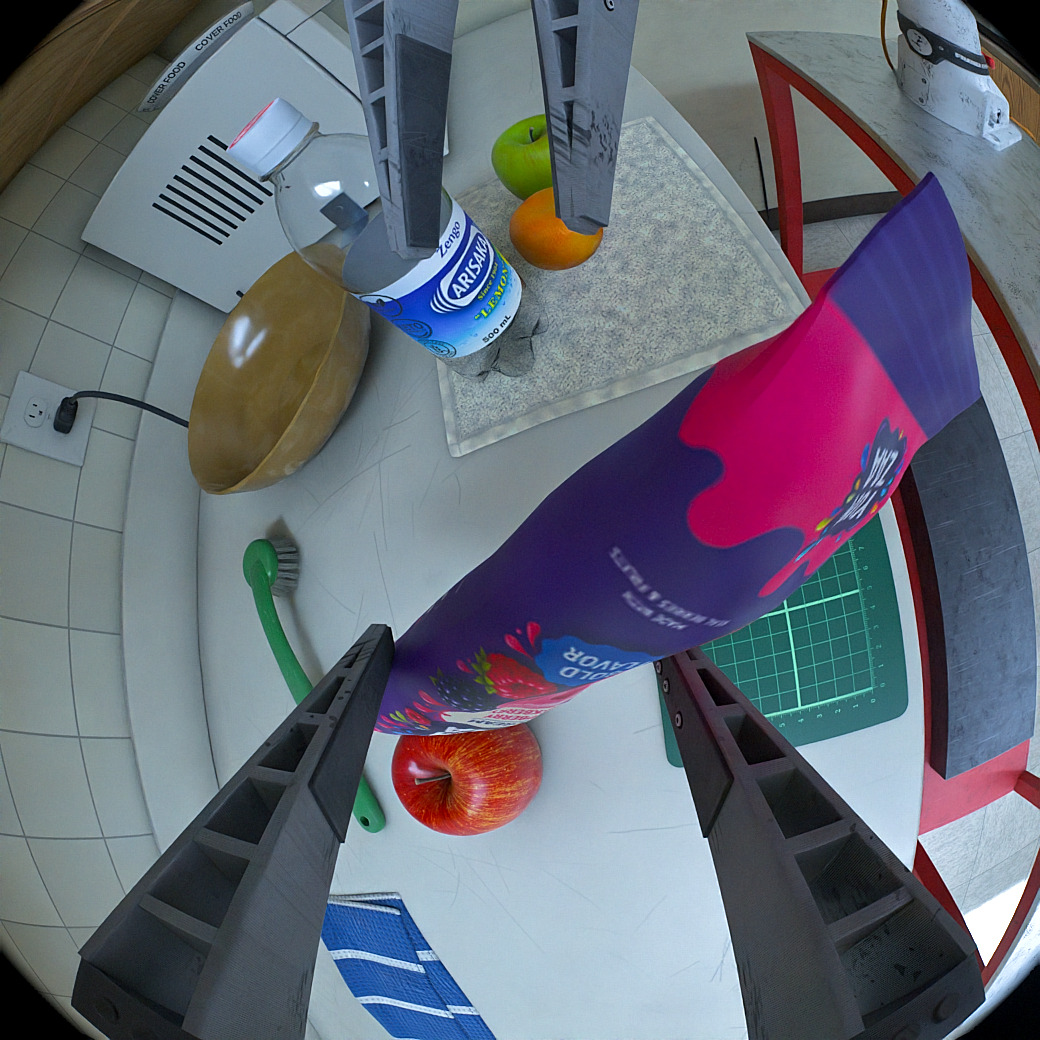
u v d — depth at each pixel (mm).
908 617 179
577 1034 183
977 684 503
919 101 202
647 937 195
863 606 190
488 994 221
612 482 51
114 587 355
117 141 308
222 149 289
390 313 219
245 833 52
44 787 194
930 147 212
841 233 1027
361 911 277
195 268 430
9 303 219
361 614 326
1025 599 475
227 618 408
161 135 232
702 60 594
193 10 233
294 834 50
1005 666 475
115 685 324
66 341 312
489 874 246
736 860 51
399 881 272
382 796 291
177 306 462
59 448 306
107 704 308
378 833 287
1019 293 176
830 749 184
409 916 261
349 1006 266
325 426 317
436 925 252
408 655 95
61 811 200
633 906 205
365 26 56
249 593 395
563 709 251
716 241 256
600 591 55
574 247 268
